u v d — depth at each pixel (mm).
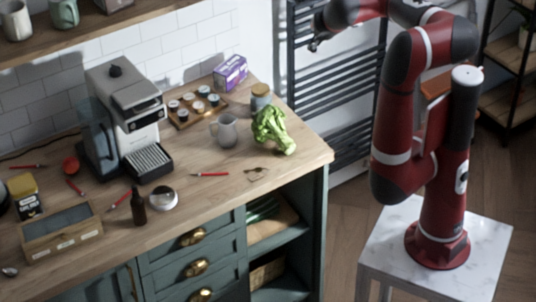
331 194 3598
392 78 1720
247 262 2599
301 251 2881
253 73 2940
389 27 3262
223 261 2485
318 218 2681
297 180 2680
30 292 2021
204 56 2739
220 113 2605
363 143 3429
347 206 3533
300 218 2753
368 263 2184
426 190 2101
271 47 2920
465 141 1933
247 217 2693
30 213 2216
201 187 2319
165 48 2618
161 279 2364
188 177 2356
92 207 2152
